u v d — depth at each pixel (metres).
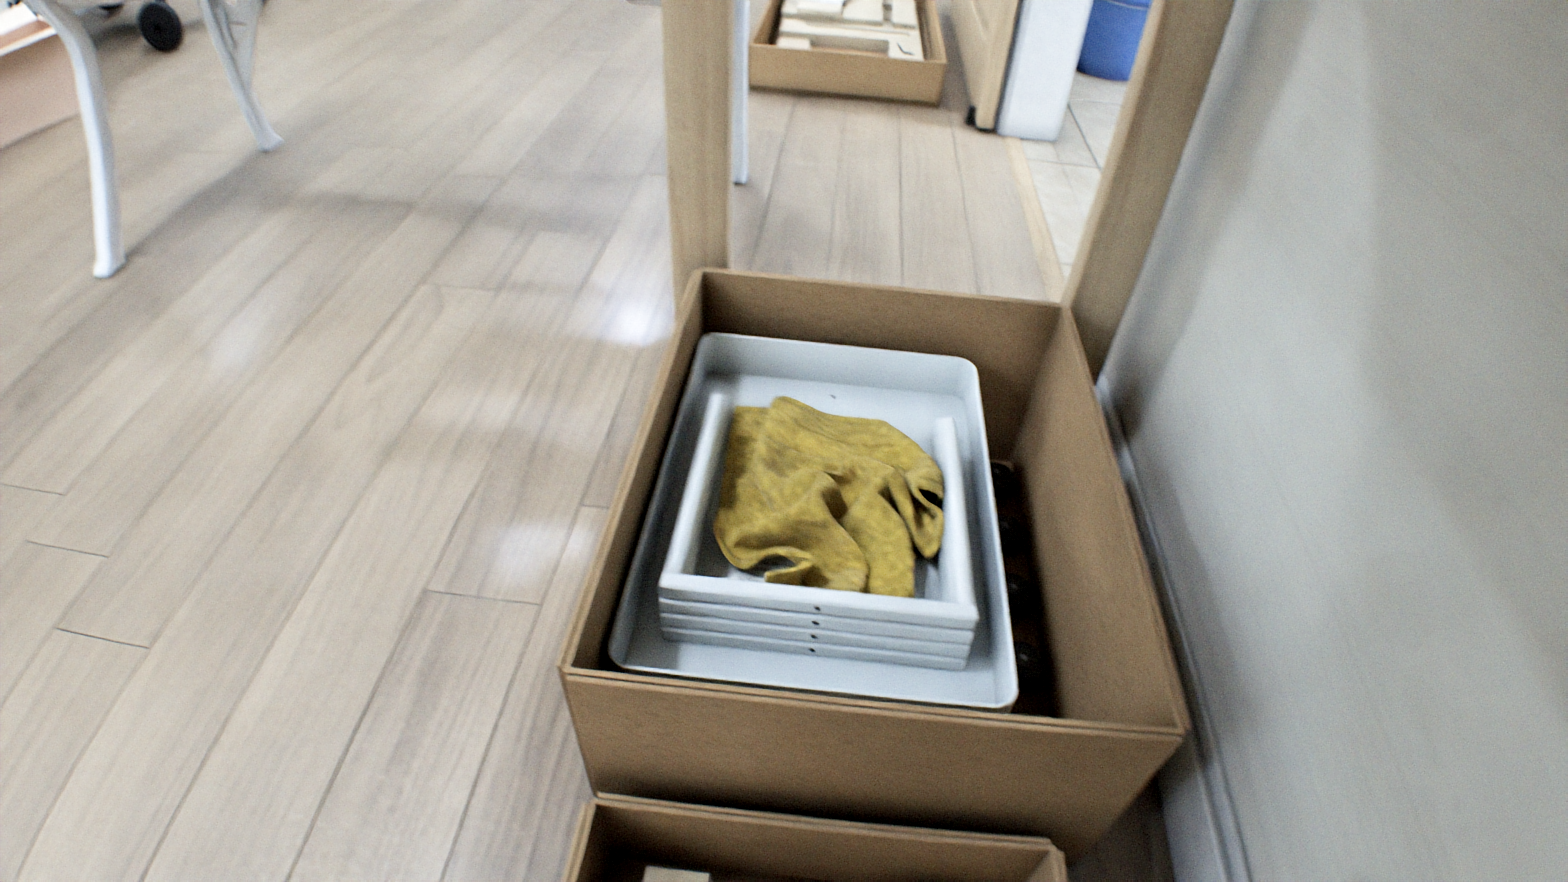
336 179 1.507
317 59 2.031
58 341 1.093
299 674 0.744
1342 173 0.550
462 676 0.759
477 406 1.046
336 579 0.829
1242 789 0.599
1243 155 0.704
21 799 0.611
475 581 0.842
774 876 0.642
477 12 2.386
